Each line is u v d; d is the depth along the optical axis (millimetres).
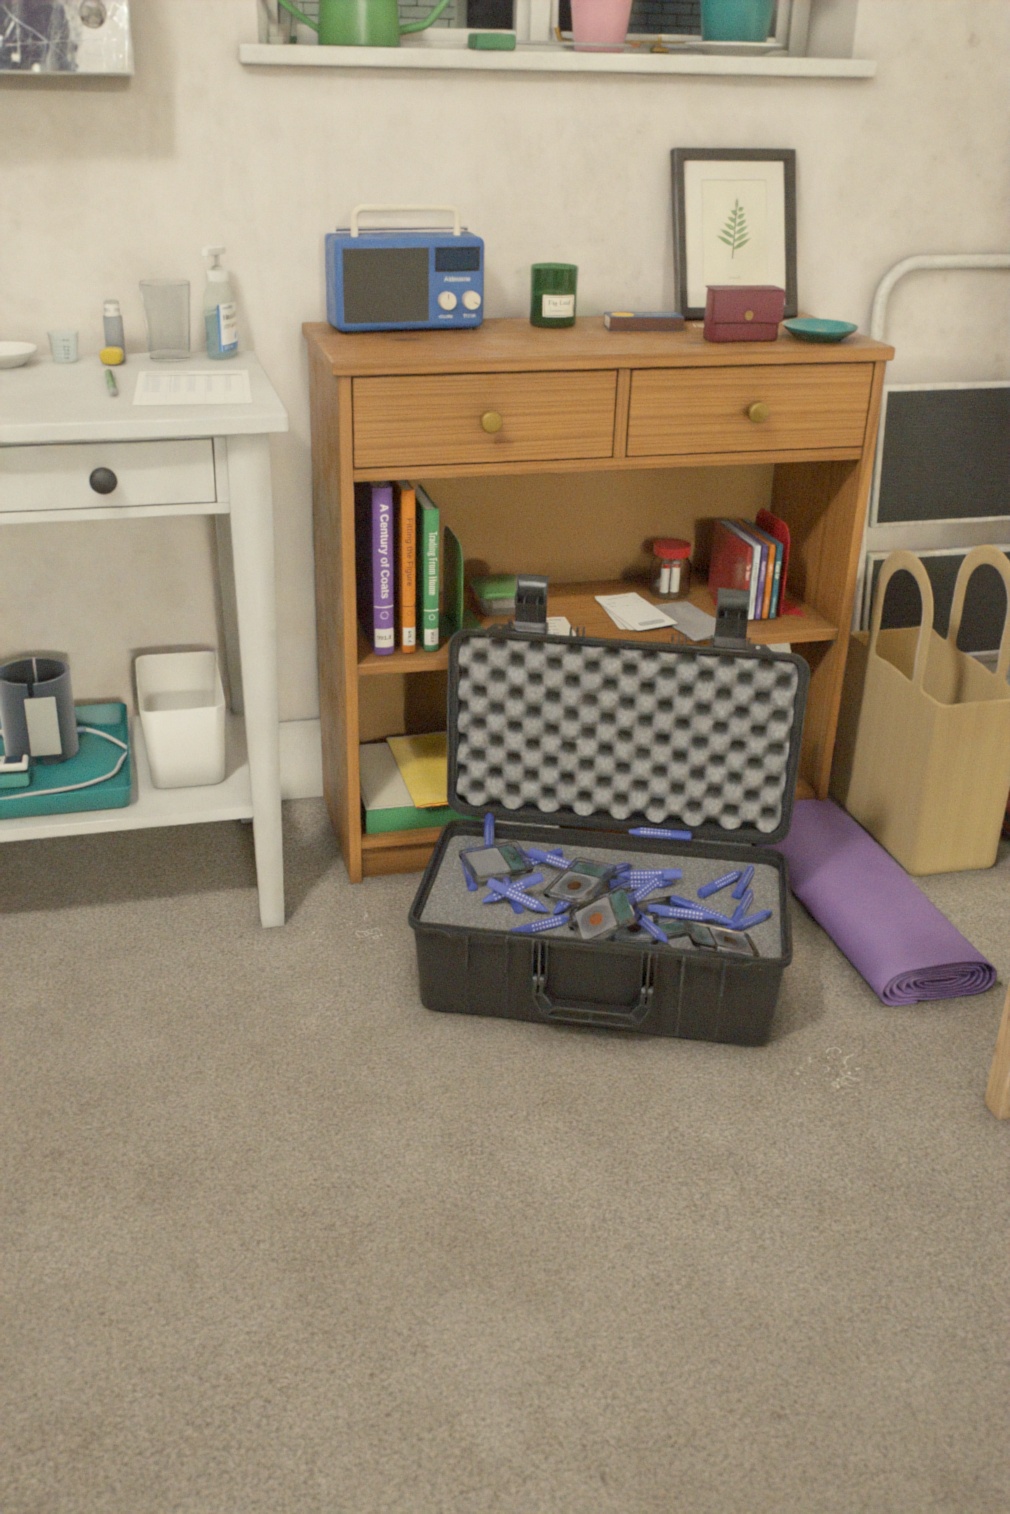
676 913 1924
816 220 2308
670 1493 1310
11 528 2201
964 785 2253
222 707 2050
